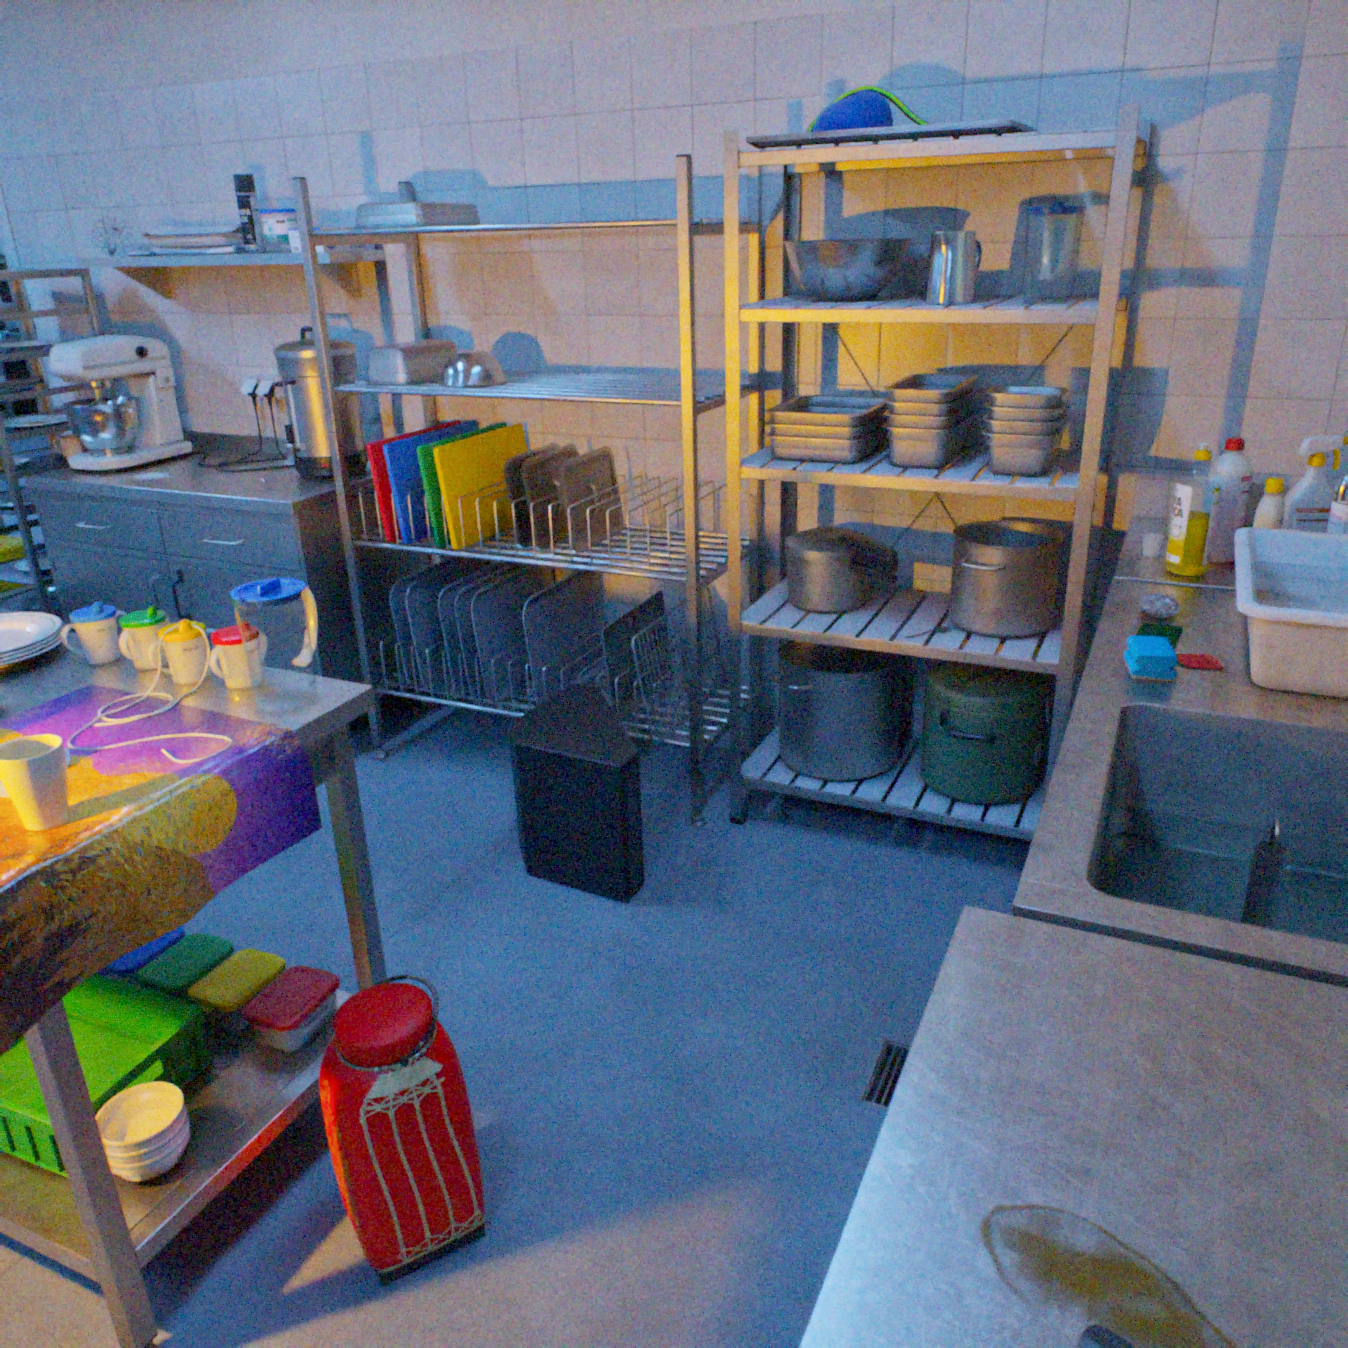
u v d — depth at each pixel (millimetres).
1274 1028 1027
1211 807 1734
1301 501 2306
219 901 2844
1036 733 2843
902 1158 895
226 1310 1753
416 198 3376
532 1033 2342
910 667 3225
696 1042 2303
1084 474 2413
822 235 2902
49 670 1983
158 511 3487
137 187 3824
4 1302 1777
